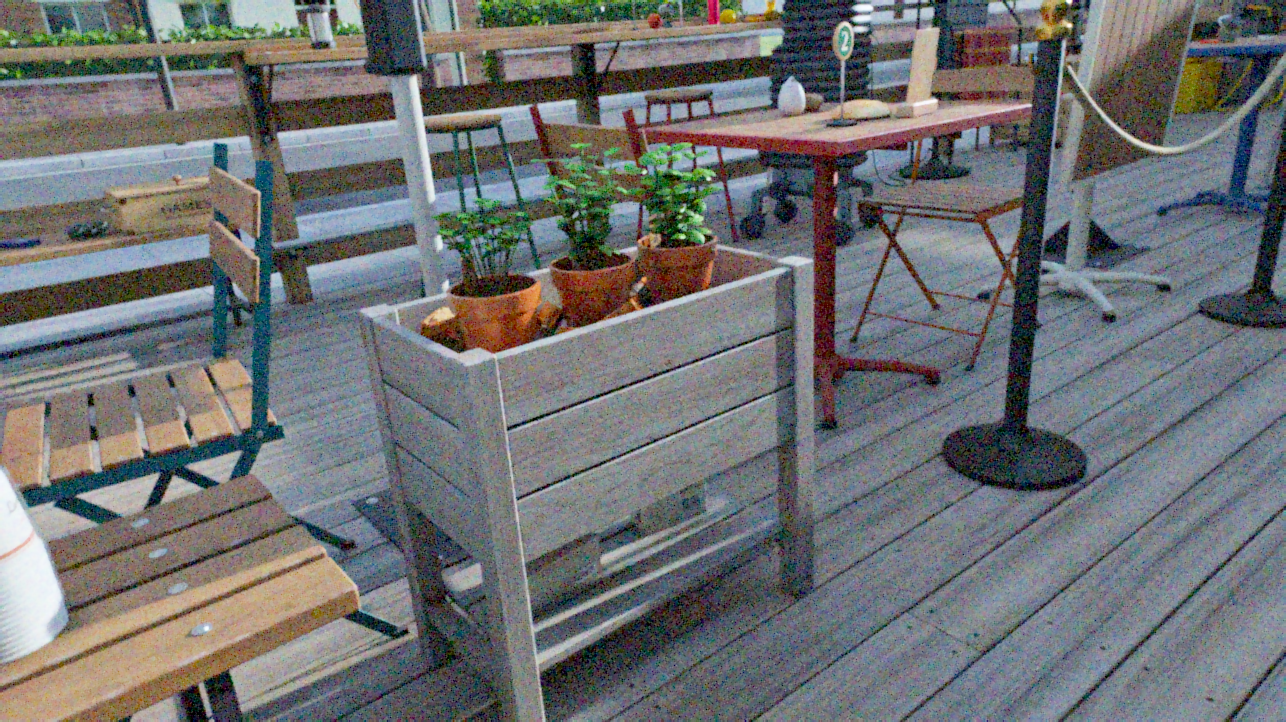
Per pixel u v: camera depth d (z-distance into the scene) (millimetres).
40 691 782
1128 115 2799
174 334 3399
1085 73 2541
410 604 1625
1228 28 3891
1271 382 2293
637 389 1202
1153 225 3948
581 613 1337
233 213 1328
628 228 4732
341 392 2685
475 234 1148
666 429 1256
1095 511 1767
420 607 1414
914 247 3892
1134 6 2599
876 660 1396
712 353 1280
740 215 4853
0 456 1256
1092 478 1890
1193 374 2371
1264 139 5922
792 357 1397
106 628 861
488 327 1173
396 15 1580
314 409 2570
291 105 3540
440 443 1157
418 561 1386
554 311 1340
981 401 2297
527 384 1085
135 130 3232
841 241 4007
